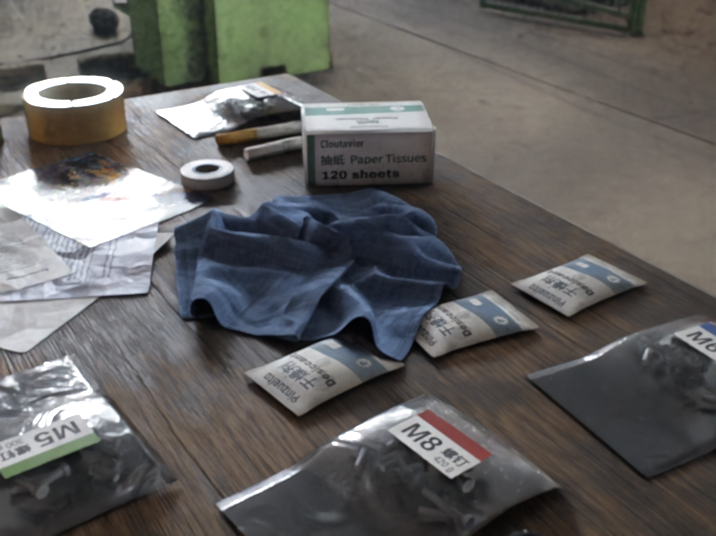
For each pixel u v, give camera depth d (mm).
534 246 835
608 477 558
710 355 631
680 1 5760
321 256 791
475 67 4444
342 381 633
